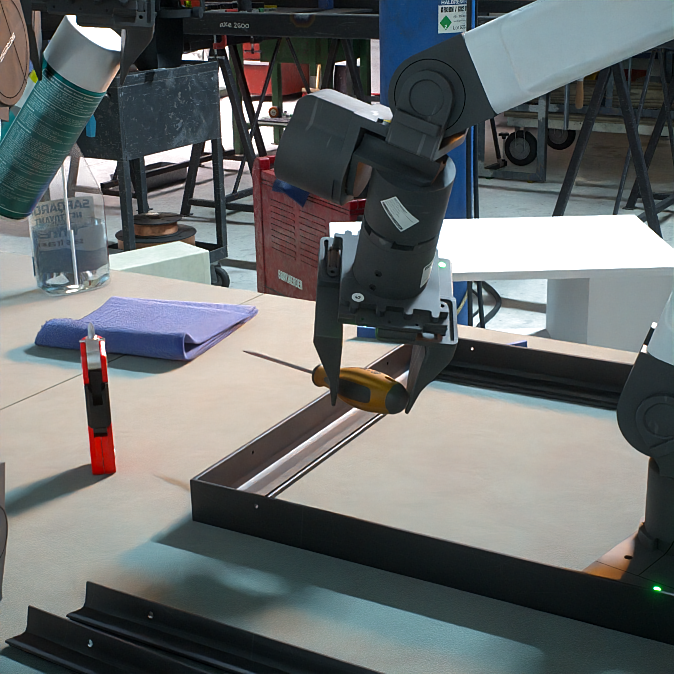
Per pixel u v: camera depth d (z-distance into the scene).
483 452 1.042
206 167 7.007
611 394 1.154
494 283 4.588
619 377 1.151
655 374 0.791
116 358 1.297
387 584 0.836
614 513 0.929
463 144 2.918
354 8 6.314
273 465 1.014
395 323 0.877
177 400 1.175
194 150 5.663
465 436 1.076
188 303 1.451
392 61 2.858
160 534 0.913
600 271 2.002
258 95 10.071
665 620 0.755
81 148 4.052
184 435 1.092
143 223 4.380
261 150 6.763
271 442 1.012
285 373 1.240
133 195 5.946
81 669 0.736
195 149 5.658
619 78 4.508
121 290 1.545
